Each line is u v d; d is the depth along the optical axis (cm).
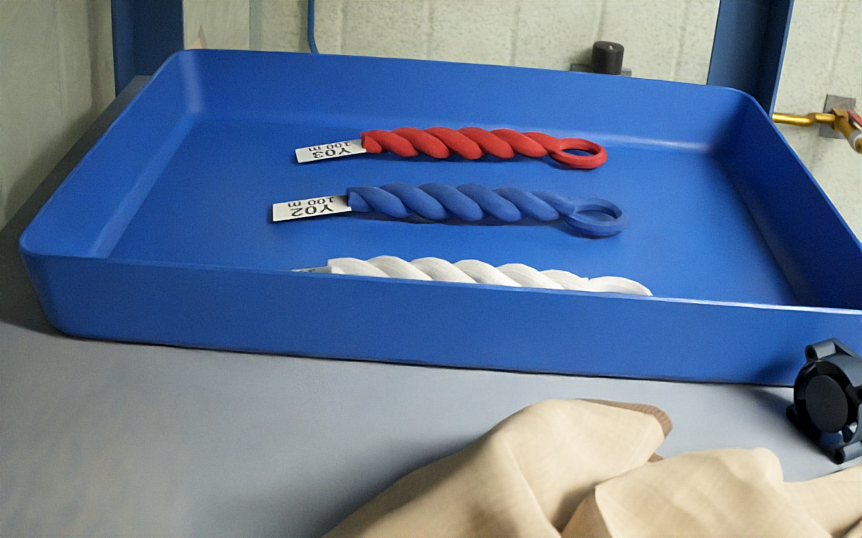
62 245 37.0
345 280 32.7
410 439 31.9
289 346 34.6
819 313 32.9
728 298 40.5
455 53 111.2
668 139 54.5
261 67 53.4
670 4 107.3
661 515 24.1
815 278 40.8
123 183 44.0
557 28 109.3
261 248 41.6
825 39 108.4
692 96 53.6
